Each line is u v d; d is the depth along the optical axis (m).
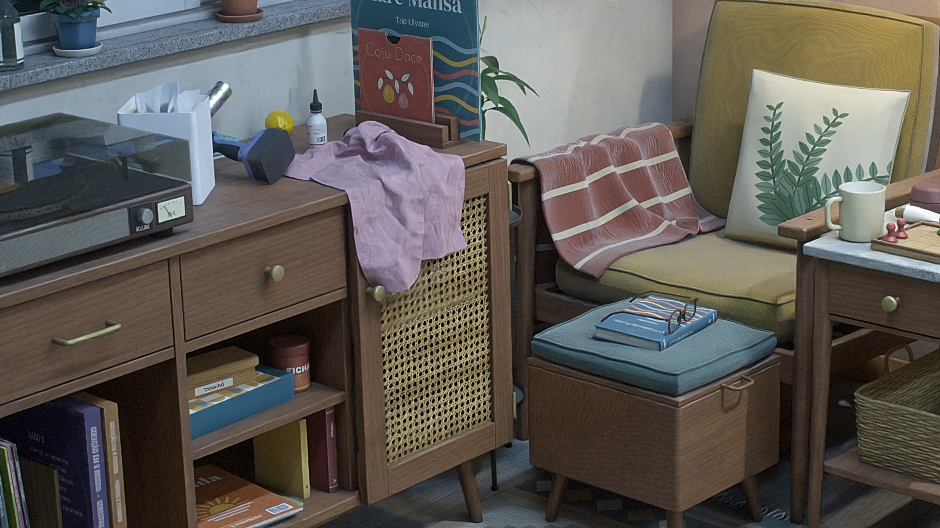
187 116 3.425
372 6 3.885
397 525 4.035
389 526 4.031
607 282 4.192
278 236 3.445
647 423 3.757
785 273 4.106
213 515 3.584
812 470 3.823
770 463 3.944
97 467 3.260
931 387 4.009
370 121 3.736
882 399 3.885
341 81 4.080
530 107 4.515
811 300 3.872
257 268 3.423
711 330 3.898
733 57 4.472
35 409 3.307
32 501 3.359
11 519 3.159
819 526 3.973
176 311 3.309
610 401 3.806
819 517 3.852
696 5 4.780
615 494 4.136
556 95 4.573
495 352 3.880
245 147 3.575
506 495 4.145
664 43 4.828
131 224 3.211
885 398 3.890
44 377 3.138
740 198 4.328
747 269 4.117
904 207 3.922
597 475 3.872
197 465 3.848
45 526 3.351
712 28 4.516
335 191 3.531
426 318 3.735
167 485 3.422
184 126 3.430
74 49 3.593
